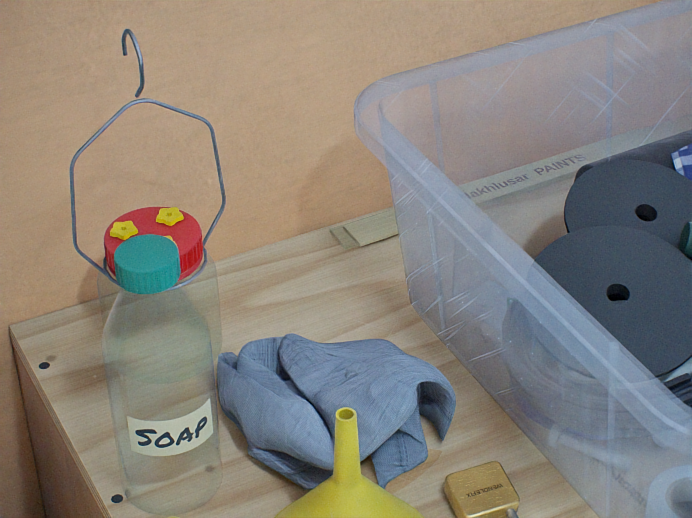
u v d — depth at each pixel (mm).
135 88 1077
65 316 1142
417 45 1177
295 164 1184
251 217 1192
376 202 1246
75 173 1092
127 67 1064
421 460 1006
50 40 1024
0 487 1221
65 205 1102
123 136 1094
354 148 1204
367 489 898
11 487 1226
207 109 1116
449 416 1013
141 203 1134
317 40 1129
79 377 1085
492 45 1214
